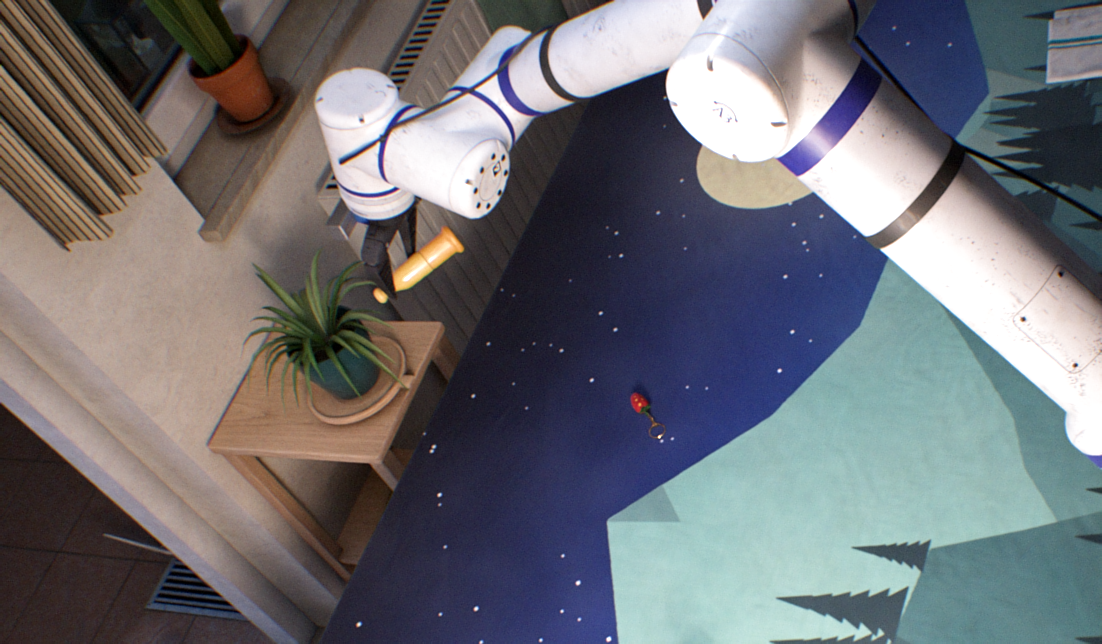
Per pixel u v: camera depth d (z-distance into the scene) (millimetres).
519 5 3002
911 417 1837
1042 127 2078
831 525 1775
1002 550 1678
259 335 2492
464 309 2905
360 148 1640
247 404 2398
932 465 1782
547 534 1911
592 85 1543
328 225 1794
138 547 3034
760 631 1715
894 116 1201
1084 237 1927
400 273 1899
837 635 1679
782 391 1932
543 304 2188
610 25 1464
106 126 1999
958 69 2212
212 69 2397
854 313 1976
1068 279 1260
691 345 2037
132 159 2046
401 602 1920
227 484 2439
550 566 1877
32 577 3245
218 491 2445
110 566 3186
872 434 1840
